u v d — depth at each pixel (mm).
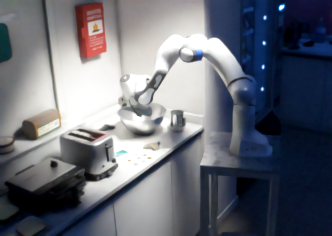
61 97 2398
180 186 2540
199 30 2416
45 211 1773
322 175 3673
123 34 2735
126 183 2034
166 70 2195
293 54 4394
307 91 4387
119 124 2675
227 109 2856
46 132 2196
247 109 2126
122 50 2784
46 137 2190
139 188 2172
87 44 2448
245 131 2142
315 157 3988
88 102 2631
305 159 3961
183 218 2648
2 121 2115
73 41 2434
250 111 2122
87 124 2631
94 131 2113
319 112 4386
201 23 2394
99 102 2717
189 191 2651
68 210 1806
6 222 1709
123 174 2084
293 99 4503
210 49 2045
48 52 2292
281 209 3232
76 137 2053
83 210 1804
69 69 2447
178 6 2440
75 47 2456
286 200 3343
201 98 2561
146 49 2671
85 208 1818
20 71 2157
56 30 2312
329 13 4571
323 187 3491
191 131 2533
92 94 2649
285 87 4511
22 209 1821
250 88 2021
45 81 2311
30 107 2253
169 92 2681
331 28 4612
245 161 2114
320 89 4301
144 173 2252
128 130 2583
